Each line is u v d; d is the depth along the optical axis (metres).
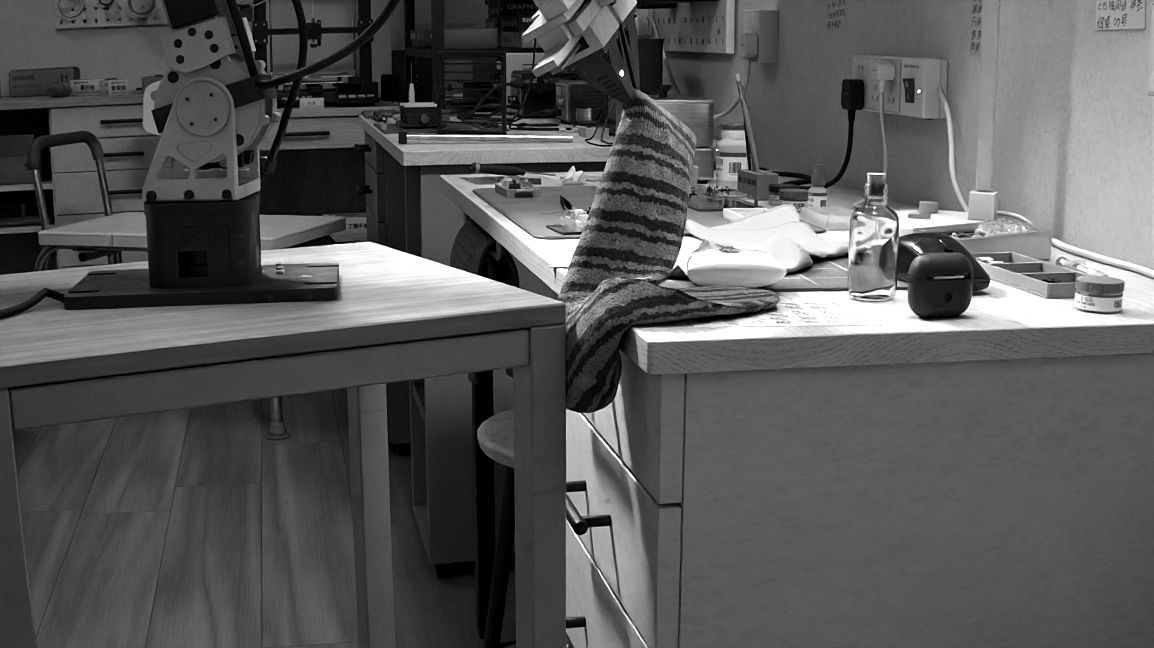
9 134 4.447
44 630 2.353
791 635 1.089
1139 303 1.152
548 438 1.102
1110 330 1.063
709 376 1.024
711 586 1.065
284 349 0.983
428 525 2.579
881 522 1.079
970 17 1.659
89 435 3.538
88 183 4.293
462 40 3.644
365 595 1.463
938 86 1.731
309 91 4.414
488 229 1.709
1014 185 1.588
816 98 2.171
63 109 4.223
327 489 3.117
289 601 2.497
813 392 1.042
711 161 2.037
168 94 1.075
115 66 4.744
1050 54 1.486
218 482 3.164
